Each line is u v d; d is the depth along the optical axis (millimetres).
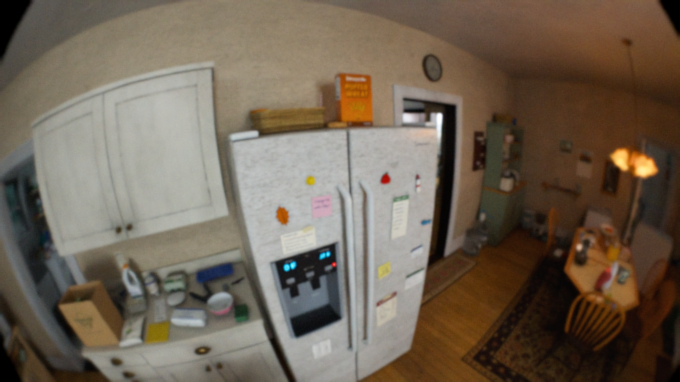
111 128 664
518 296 1991
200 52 1027
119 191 759
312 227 811
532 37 1318
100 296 631
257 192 680
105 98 598
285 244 772
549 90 2580
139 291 978
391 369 1497
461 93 2350
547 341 1309
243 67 1203
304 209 780
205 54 1048
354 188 867
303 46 1352
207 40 1021
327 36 1411
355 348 1058
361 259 983
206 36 1007
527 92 2968
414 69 1896
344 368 1180
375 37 1604
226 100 1214
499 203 2877
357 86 1134
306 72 1424
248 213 680
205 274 1286
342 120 1156
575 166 2513
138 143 772
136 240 1082
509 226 3181
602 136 1928
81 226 638
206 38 1013
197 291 1161
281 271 786
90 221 674
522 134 3120
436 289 2374
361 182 862
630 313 693
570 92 2240
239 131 1314
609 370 588
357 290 1027
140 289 992
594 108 1927
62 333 659
